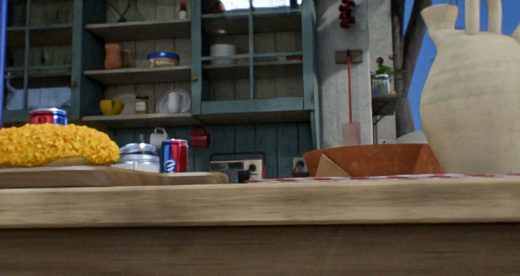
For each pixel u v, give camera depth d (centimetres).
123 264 47.5
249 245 46.2
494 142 76.2
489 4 88.4
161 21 320.7
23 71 358.9
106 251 47.9
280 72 324.8
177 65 326.1
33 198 45.3
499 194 40.3
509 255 43.3
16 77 329.3
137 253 47.5
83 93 322.3
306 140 327.9
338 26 335.3
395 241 44.6
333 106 329.8
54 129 55.2
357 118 326.9
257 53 338.5
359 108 327.4
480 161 77.5
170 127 340.6
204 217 43.1
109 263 47.7
